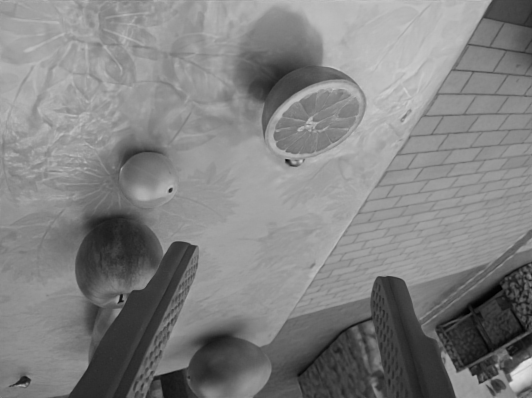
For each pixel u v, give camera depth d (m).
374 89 0.288
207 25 0.205
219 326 0.587
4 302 0.345
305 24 0.224
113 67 0.205
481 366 6.188
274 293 0.555
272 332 0.709
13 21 0.166
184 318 0.515
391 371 0.127
